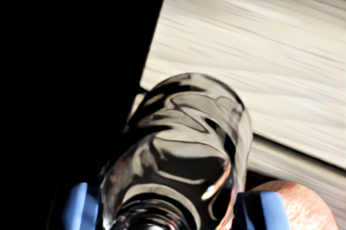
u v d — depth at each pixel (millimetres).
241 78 481
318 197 448
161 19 504
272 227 159
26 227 1268
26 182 1461
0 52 1534
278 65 469
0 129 1555
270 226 160
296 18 460
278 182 449
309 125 463
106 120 1430
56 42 1467
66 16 1450
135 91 1393
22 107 1522
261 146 481
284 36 465
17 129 1534
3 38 1527
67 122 1473
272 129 475
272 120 474
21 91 1519
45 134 1501
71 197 165
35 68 1496
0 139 1557
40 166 1515
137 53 1383
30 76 1507
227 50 484
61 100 1475
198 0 490
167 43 504
